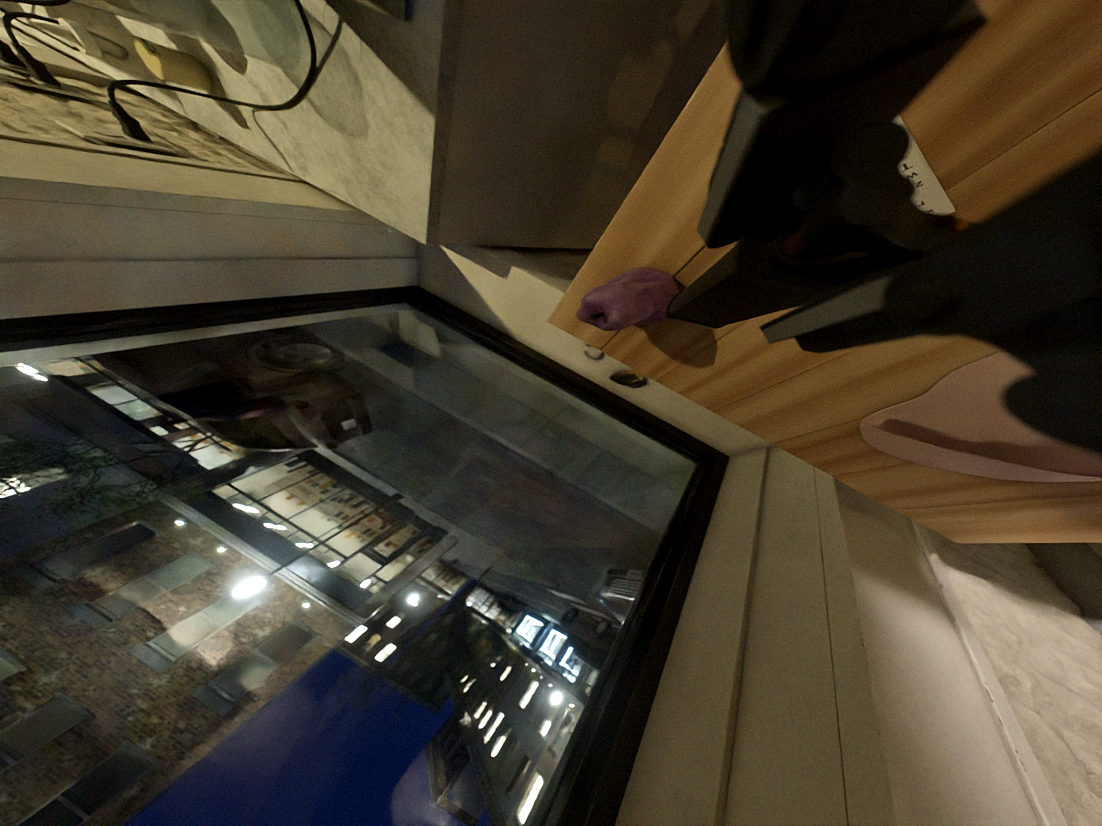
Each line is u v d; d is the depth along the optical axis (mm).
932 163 206
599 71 548
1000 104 180
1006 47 168
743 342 353
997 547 608
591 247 1138
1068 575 594
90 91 637
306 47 451
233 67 530
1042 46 163
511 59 443
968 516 385
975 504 370
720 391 416
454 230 648
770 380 372
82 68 680
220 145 676
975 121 188
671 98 727
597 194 871
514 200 685
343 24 409
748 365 370
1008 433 298
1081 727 360
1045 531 355
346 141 536
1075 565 599
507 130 533
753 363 366
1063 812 273
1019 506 347
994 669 368
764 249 60
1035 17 159
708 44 657
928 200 217
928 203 218
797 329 56
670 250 317
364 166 557
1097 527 326
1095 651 468
